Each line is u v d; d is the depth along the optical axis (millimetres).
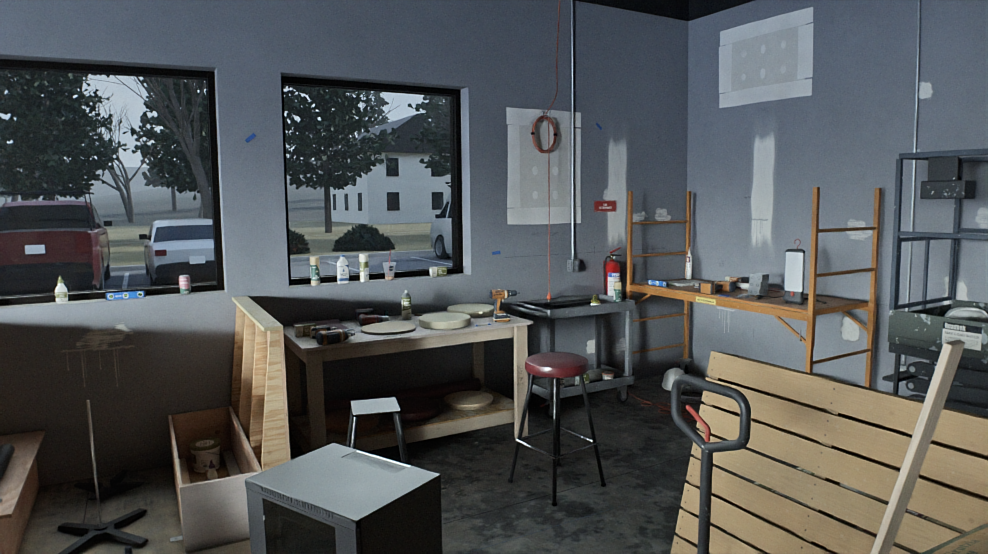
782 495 2272
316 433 3846
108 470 3954
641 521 3363
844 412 1932
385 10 4577
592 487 3780
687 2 5973
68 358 3799
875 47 4480
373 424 4177
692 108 6034
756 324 5549
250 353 3910
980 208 3960
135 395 3999
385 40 4597
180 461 4087
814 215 4078
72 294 3897
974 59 3925
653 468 4035
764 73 5312
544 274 5442
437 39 4791
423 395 4726
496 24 5020
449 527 3328
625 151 5755
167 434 4110
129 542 3119
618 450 4338
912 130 4299
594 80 5524
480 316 4687
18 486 2971
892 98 4403
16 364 3667
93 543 3133
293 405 4412
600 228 5691
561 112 5386
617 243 5800
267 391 3206
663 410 5150
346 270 4645
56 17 3615
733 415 2277
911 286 4374
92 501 3590
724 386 1640
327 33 4393
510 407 4585
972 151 3283
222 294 4208
